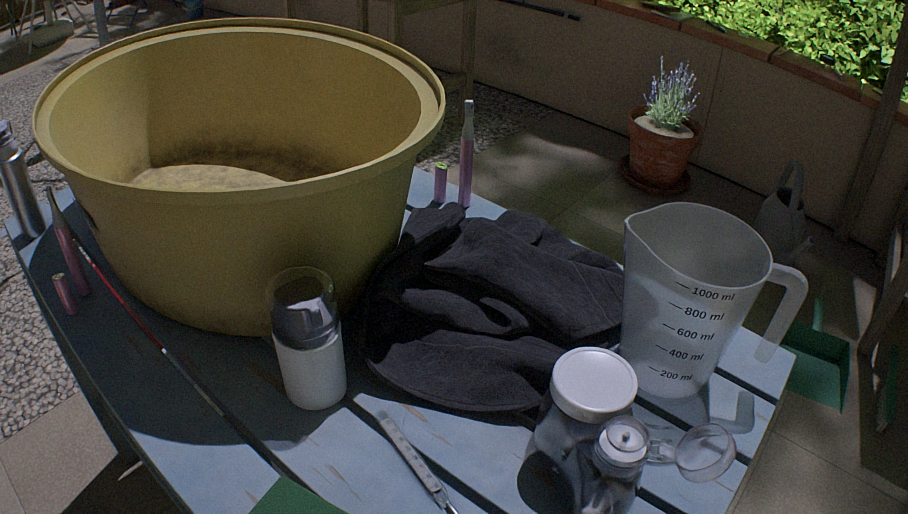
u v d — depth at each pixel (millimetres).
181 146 810
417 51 2683
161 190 394
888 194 1560
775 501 987
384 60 640
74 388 1149
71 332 536
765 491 1008
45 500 917
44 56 3140
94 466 1001
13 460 973
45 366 1188
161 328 550
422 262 585
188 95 782
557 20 2138
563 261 568
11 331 1264
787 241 1473
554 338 535
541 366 495
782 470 1044
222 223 434
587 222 1716
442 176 715
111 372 500
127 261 513
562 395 399
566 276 562
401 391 494
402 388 494
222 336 547
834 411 1156
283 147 813
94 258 635
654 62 1962
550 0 2113
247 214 431
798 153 1743
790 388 1218
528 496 428
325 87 733
